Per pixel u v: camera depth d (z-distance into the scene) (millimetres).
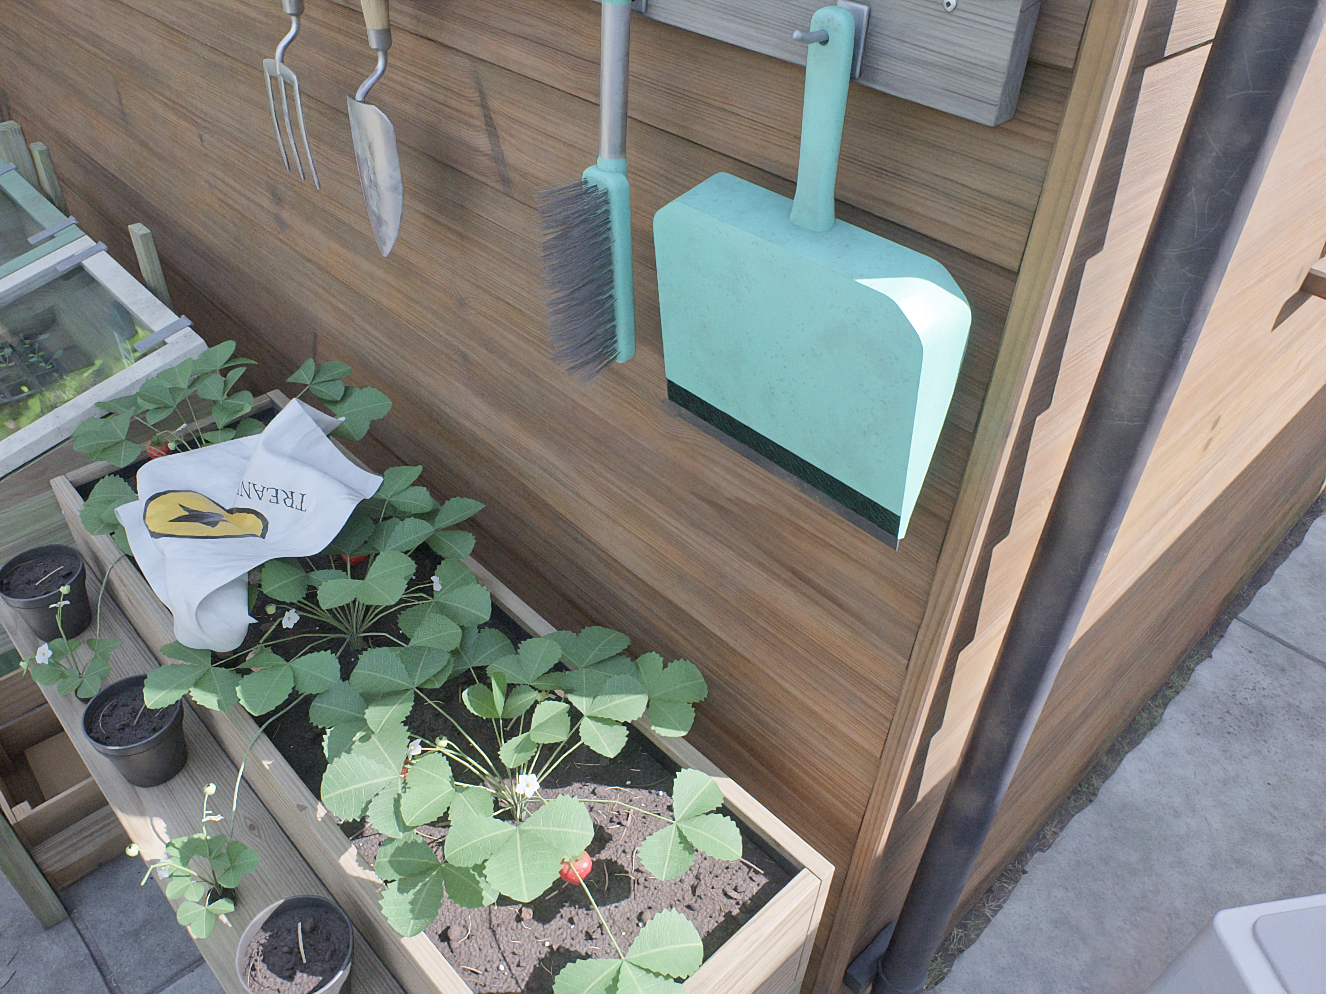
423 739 874
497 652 917
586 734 815
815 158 603
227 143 1408
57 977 1541
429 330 1186
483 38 881
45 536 1283
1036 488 776
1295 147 854
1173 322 599
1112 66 505
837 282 603
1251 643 2180
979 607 826
